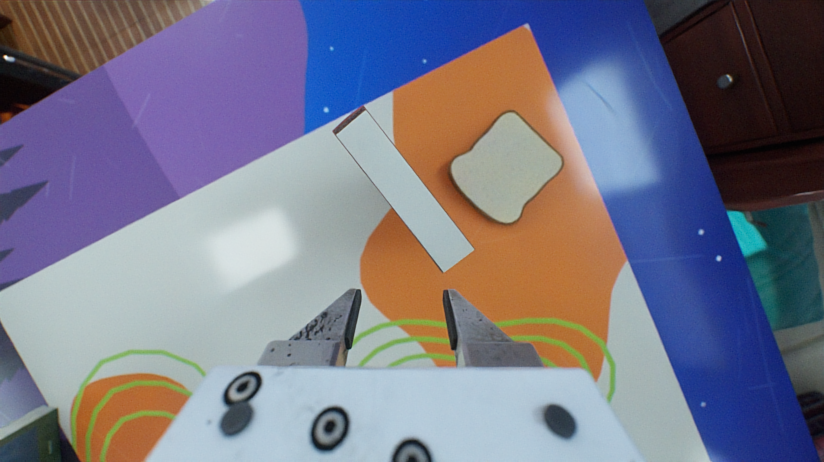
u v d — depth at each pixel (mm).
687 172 307
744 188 409
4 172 342
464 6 303
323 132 319
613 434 52
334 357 80
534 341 329
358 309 112
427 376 62
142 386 357
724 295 316
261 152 326
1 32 1198
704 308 319
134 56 323
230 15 314
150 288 345
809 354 729
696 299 318
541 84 304
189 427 52
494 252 322
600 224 314
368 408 56
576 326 325
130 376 356
